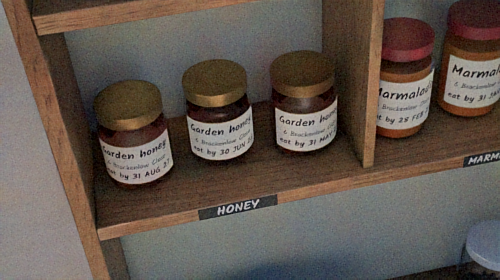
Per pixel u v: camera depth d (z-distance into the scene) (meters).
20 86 0.765
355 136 0.736
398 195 0.998
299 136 0.723
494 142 0.750
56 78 0.608
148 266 0.977
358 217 1.009
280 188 0.716
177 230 0.945
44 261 0.939
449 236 1.081
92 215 0.679
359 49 0.666
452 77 0.756
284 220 0.979
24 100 0.777
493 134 0.760
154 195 0.720
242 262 1.015
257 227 0.976
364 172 0.726
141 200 0.716
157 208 0.705
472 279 1.060
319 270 1.065
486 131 0.765
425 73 0.715
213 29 0.762
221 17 0.755
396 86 0.712
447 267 1.126
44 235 0.910
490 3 0.745
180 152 0.772
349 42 0.695
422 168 0.735
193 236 0.959
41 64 0.562
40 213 0.885
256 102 0.835
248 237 0.985
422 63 0.722
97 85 0.775
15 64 0.748
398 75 0.707
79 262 0.954
